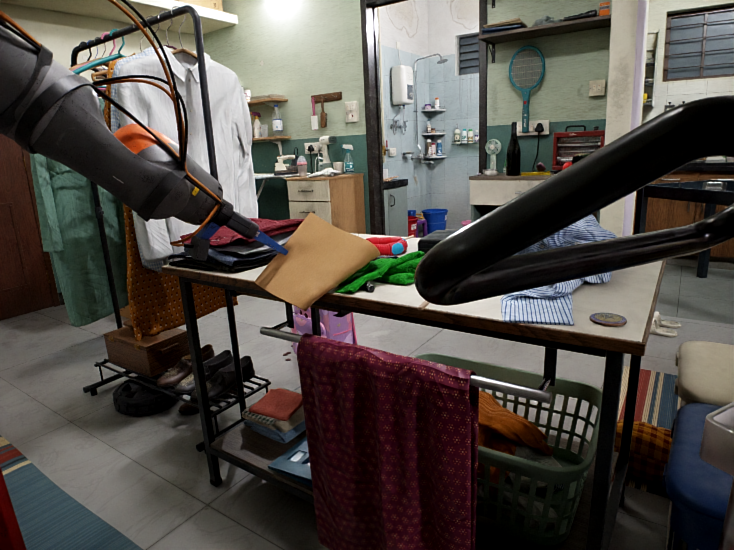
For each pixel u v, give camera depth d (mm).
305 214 3526
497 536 1075
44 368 2487
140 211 776
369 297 970
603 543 1049
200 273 1251
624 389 1991
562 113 2800
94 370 2440
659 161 229
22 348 2779
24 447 1778
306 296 985
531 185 2676
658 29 4024
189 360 1976
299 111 3906
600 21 2436
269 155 4208
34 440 1823
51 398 2158
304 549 1267
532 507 1008
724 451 167
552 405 1324
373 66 3492
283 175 3670
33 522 1384
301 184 3480
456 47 5595
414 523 936
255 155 4305
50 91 654
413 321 941
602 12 2406
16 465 1661
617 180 239
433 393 839
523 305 862
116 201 2275
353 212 3629
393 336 2710
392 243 1324
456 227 6097
